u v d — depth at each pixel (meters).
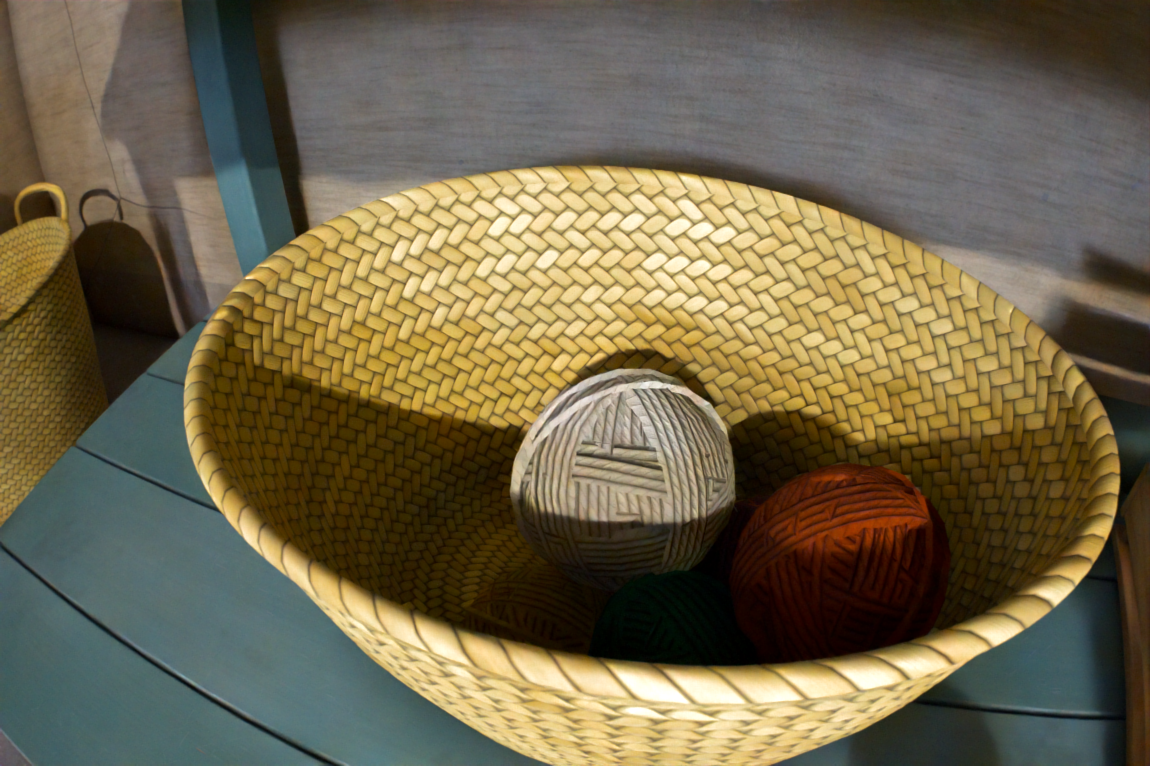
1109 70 0.411
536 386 0.465
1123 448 0.488
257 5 0.622
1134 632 0.344
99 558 0.434
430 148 0.684
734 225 0.395
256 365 0.334
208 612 0.405
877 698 0.191
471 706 0.235
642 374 0.329
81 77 0.752
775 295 0.402
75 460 0.519
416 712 0.359
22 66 0.771
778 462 0.442
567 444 0.299
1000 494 0.288
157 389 0.597
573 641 0.310
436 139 0.675
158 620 0.396
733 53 0.533
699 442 0.305
